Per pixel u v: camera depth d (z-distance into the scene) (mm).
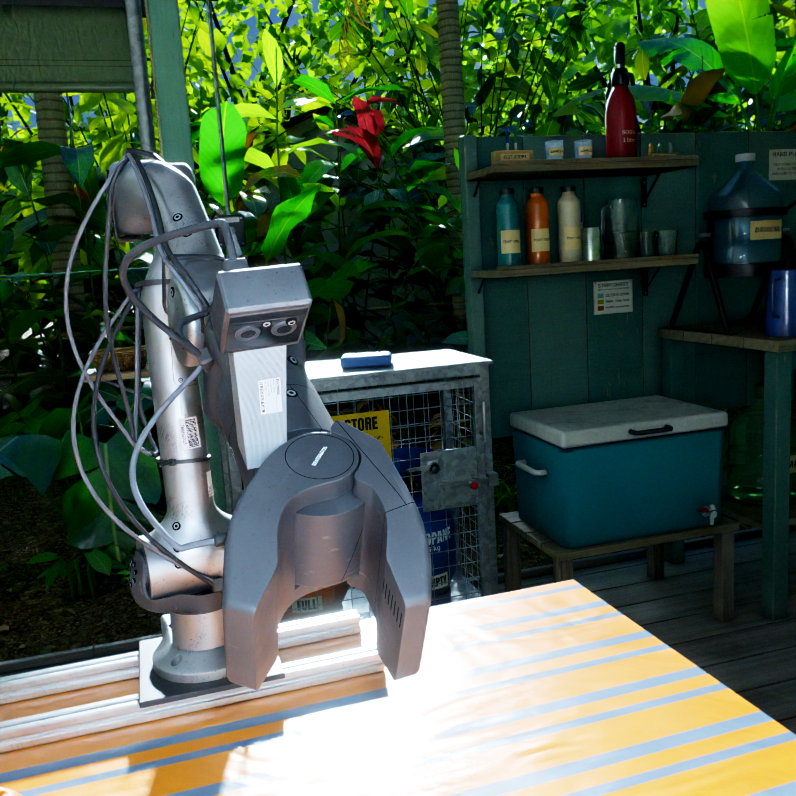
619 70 2593
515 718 723
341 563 446
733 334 2595
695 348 3014
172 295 597
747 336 2534
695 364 3023
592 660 817
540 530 2522
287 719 744
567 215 2553
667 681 769
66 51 2375
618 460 2365
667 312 2957
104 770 684
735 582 2846
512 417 2620
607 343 2905
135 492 480
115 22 2401
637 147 2830
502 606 954
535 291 2796
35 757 709
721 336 2620
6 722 730
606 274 2865
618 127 2601
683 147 2882
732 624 2538
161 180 681
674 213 2908
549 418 2507
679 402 2632
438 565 2517
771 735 676
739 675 2239
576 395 2898
